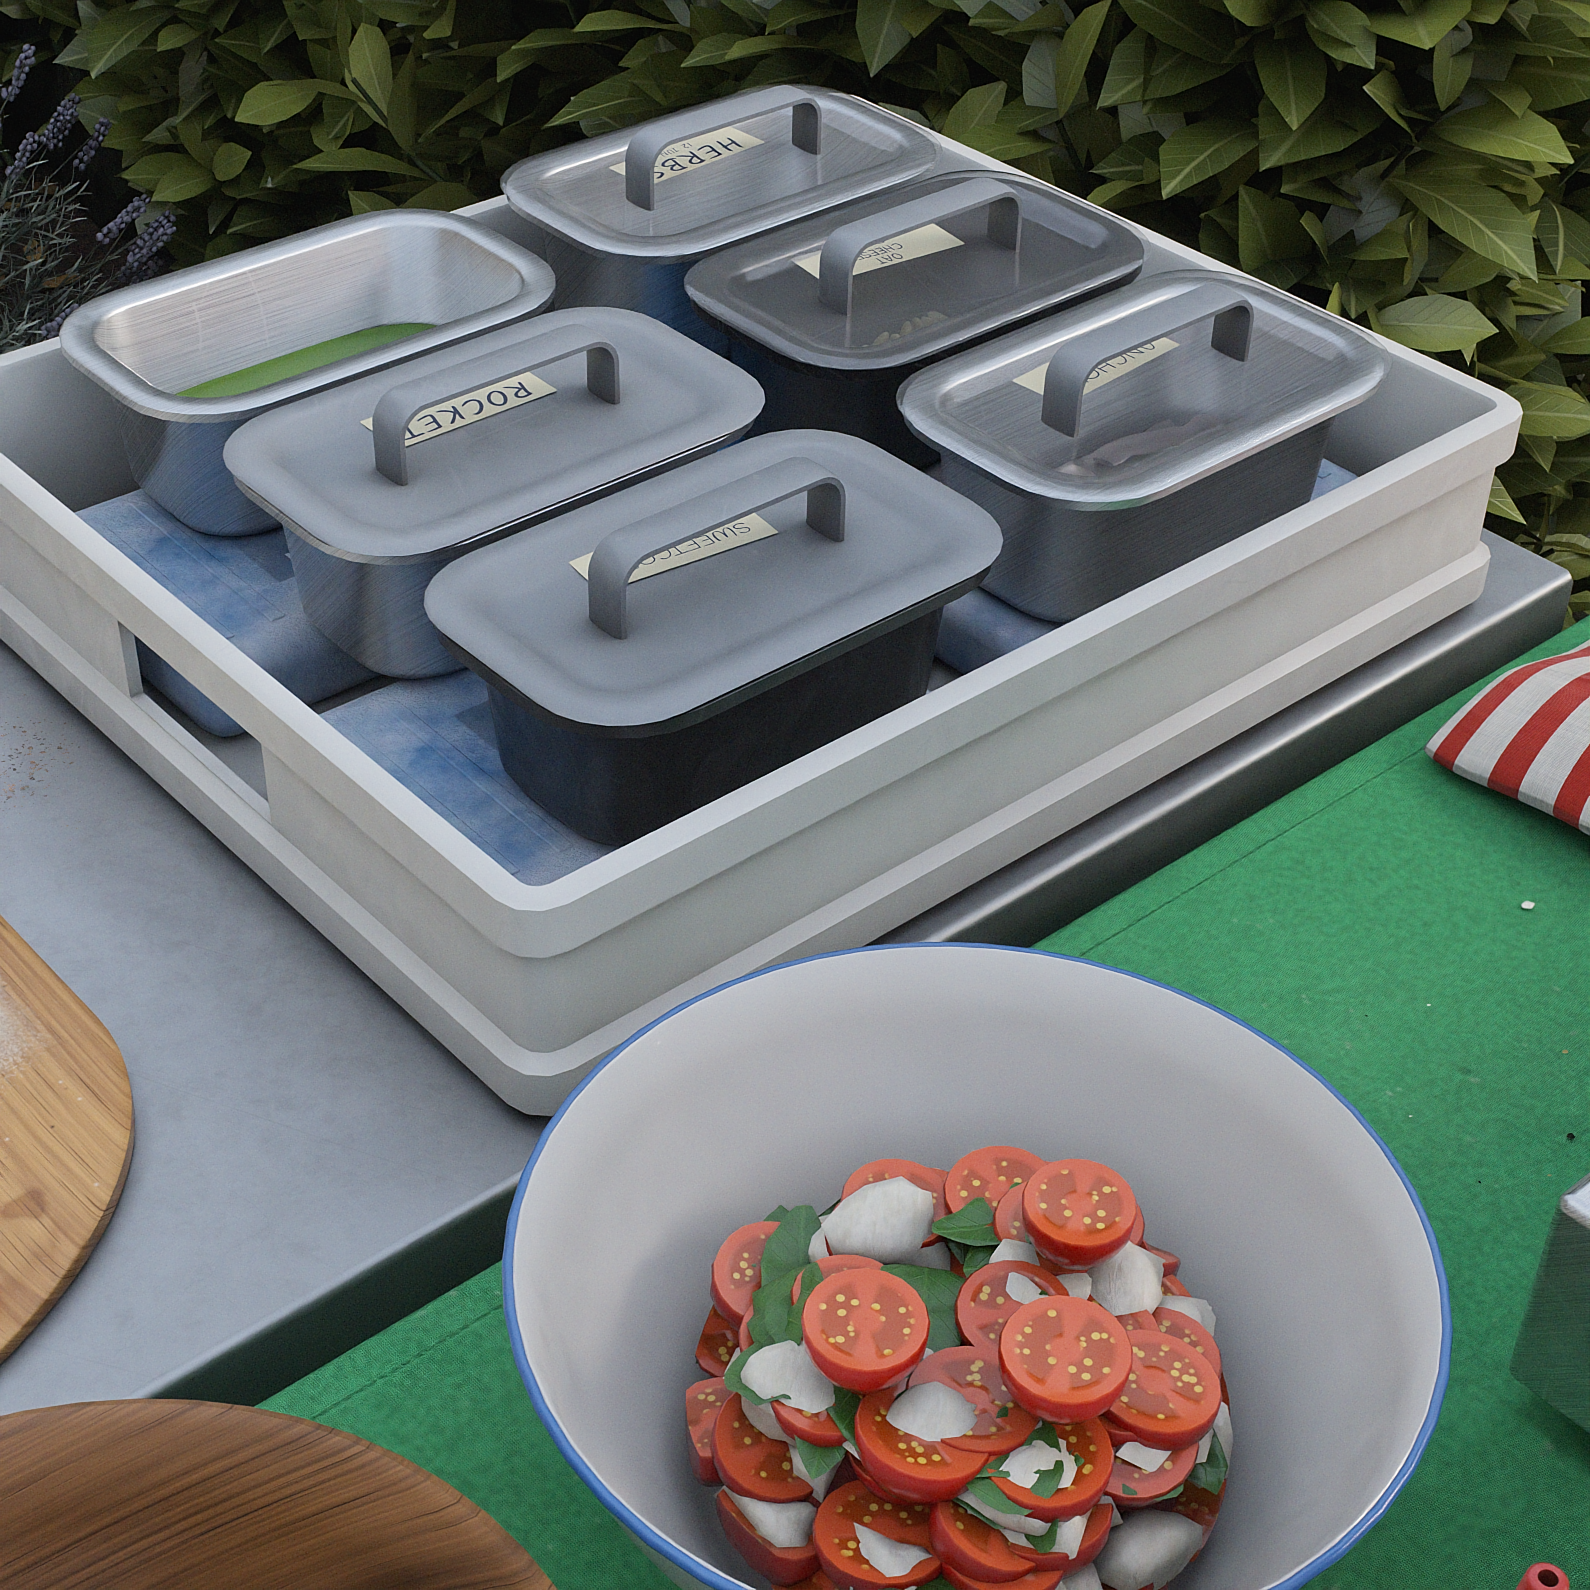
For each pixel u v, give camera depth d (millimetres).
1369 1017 789
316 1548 551
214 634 795
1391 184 1461
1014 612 891
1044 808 837
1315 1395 622
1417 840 861
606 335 913
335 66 2215
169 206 2689
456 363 887
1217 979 802
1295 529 860
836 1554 575
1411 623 947
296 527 804
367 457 846
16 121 3073
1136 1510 597
